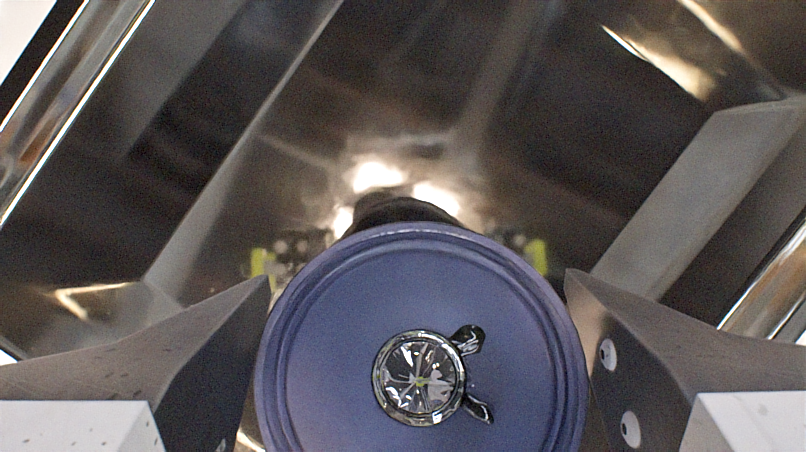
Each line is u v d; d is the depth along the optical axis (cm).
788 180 20.0
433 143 19.3
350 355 12.5
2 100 17.6
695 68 19.3
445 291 12.2
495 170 19.5
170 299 19.7
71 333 20.1
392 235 11.9
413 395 12.5
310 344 12.2
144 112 19.4
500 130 19.3
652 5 19.2
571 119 19.3
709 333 9.0
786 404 6.8
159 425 7.6
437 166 19.4
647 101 19.3
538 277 11.5
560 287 19.9
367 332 12.5
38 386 7.9
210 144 19.3
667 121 19.4
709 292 20.3
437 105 19.2
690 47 19.3
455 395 12.6
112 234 19.7
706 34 19.4
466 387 12.5
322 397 12.3
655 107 19.3
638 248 19.9
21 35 19.1
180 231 19.5
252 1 19.0
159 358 8.6
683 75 19.3
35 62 17.5
